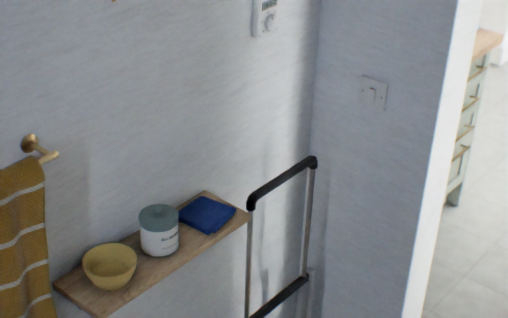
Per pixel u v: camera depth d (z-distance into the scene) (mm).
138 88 1716
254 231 2338
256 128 2141
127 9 1604
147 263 1791
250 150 2158
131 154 1778
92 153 1678
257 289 2487
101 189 1742
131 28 1633
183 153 1927
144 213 1800
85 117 1623
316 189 2464
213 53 1875
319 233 2534
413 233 2277
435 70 2013
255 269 2428
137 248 1836
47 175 1600
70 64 1539
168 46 1742
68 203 1677
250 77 2031
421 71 2042
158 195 1911
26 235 1494
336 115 2290
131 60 1667
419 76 2052
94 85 1610
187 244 1855
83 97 1598
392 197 2275
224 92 1967
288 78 2175
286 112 2232
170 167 1907
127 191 1815
